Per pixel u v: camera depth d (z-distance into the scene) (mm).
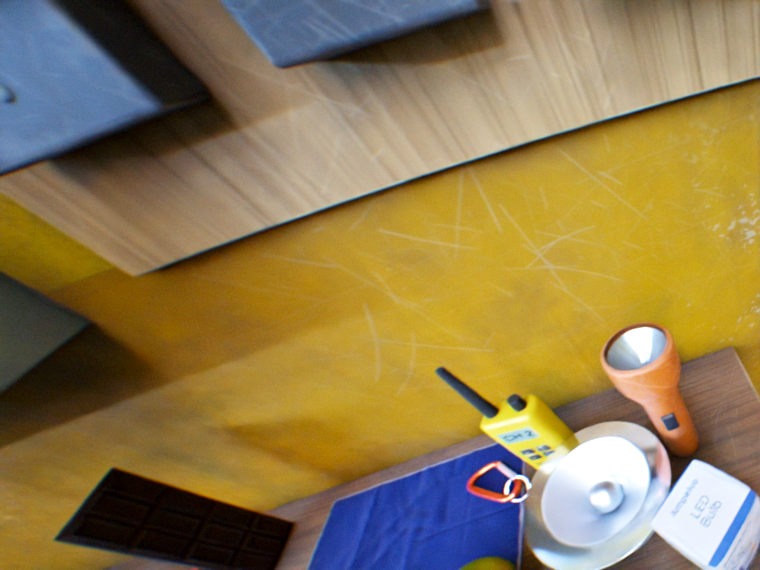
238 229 226
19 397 257
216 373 302
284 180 217
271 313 283
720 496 242
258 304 275
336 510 424
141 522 294
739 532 228
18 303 208
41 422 277
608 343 289
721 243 375
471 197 273
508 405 337
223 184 208
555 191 289
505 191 278
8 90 132
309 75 189
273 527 398
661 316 422
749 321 475
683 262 378
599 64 229
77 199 188
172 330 266
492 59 211
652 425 432
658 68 240
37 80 134
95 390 275
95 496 273
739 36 241
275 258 257
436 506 405
